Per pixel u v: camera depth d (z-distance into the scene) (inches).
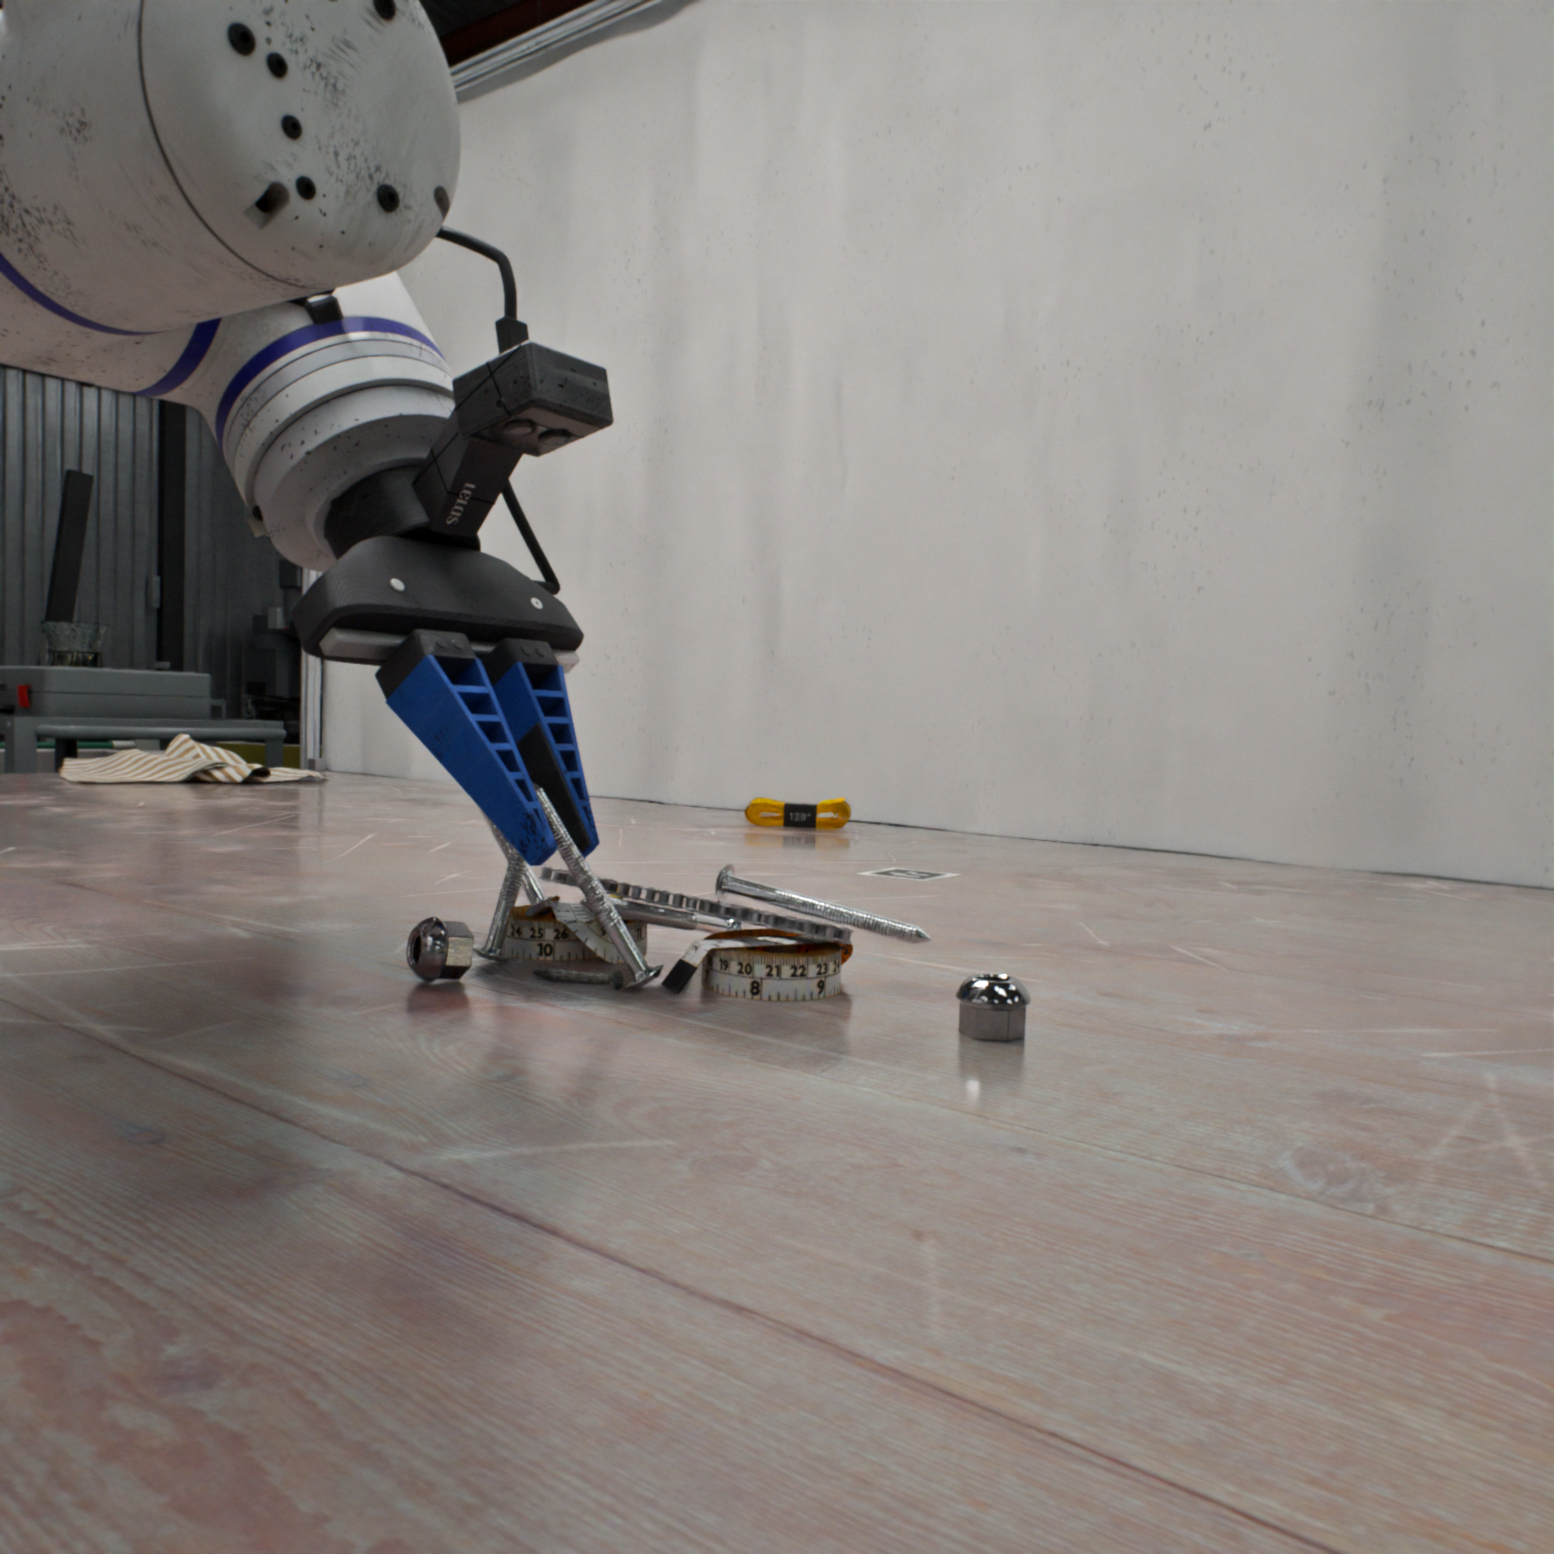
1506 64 36.63
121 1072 14.07
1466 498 37.51
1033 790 45.95
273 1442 7.19
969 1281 9.55
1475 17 37.09
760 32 53.62
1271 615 40.73
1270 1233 10.65
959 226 47.75
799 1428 7.51
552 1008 17.73
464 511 20.02
